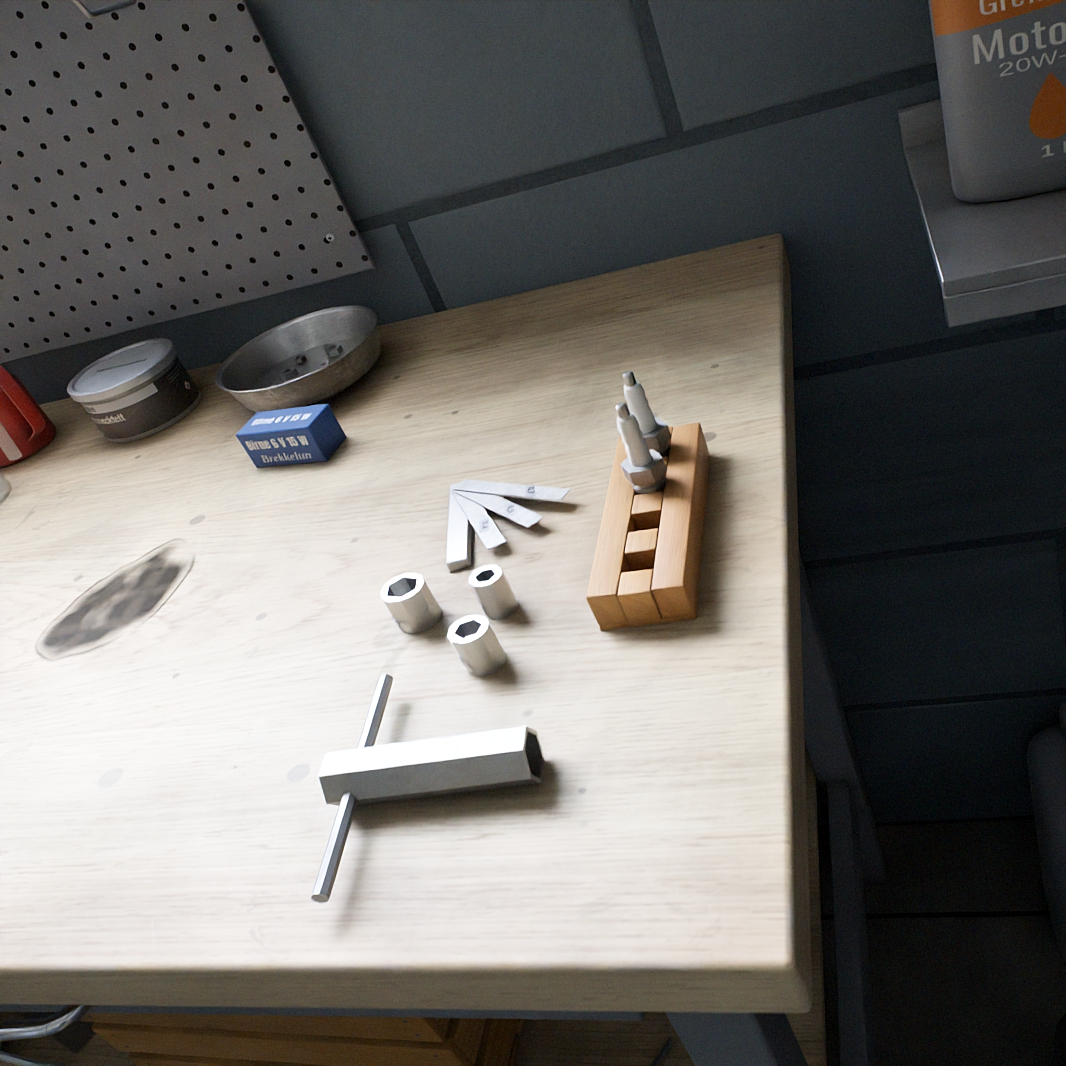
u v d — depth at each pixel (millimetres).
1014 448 1012
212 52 865
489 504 688
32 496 971
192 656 674
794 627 542
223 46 860
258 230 966
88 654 717
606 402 764
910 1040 1201
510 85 866
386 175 935
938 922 1300
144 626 722
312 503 786
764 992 399
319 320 1000
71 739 644
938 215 721
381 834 500
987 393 979
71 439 1056
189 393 1010
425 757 496
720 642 530
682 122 863
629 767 484
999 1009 1197
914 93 820
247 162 923
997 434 1005
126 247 1001
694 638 538
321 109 906
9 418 1030
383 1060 1004
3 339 1100
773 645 517
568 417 765
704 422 700
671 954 404
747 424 681
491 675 566
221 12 842
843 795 1220
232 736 596
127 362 1006
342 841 486
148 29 861
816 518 1107
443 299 1010
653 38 826
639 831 454
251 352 991
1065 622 1145
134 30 863
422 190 939
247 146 914
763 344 758
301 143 903
